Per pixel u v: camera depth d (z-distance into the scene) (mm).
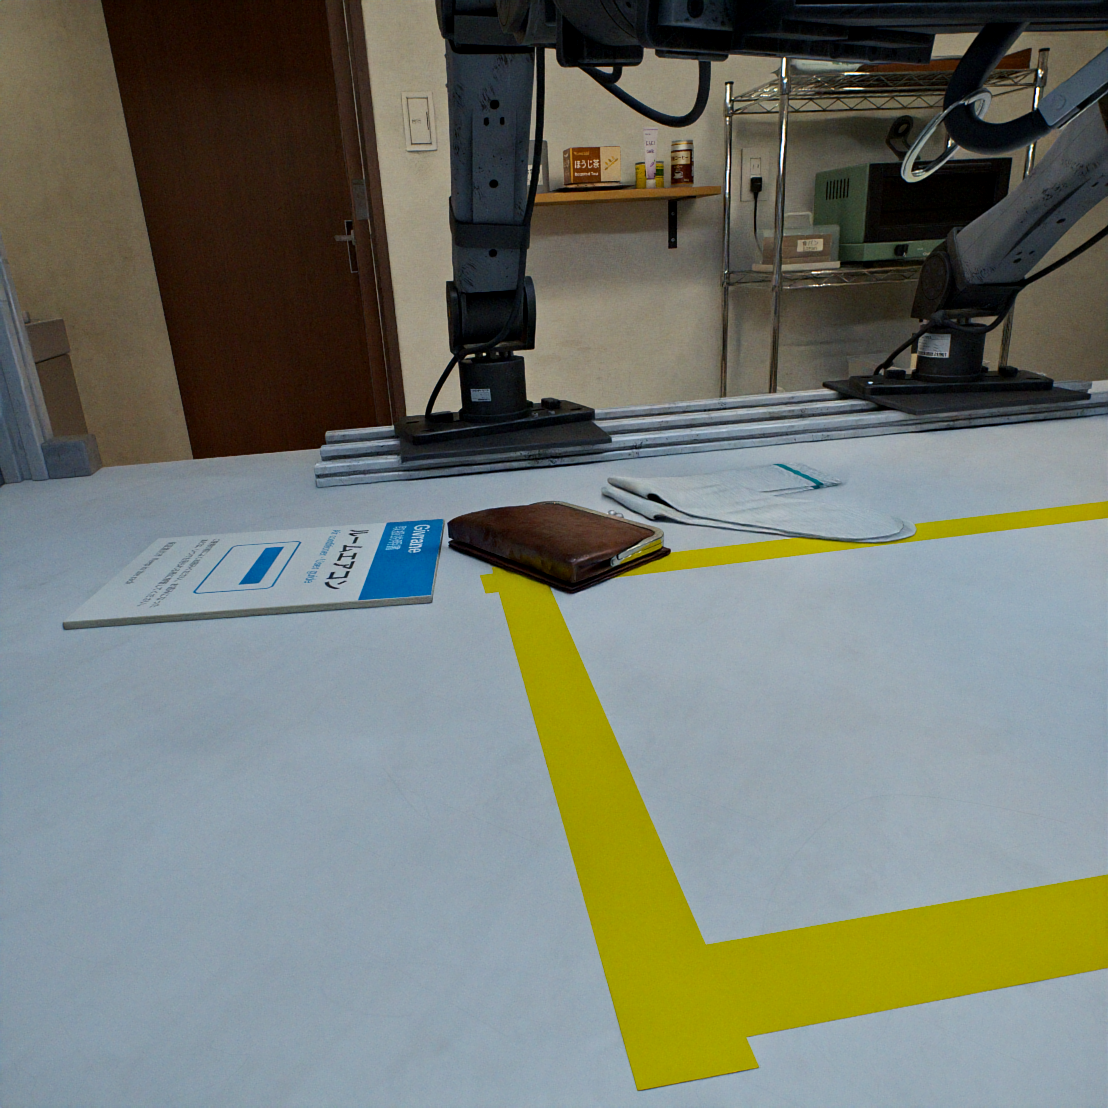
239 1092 208
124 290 3508
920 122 2100
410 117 1882
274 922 260
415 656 427
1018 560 506
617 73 514
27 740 369
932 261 848
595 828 294
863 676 385
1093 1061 204
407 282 2006
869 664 395
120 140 3330
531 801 311
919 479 677
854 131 2078
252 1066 214
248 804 318
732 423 872
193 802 321
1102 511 581
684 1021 220
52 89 3235
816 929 247
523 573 521
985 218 771
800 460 753
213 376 3637
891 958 235
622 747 341
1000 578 482
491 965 240
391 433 880
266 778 333
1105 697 357
